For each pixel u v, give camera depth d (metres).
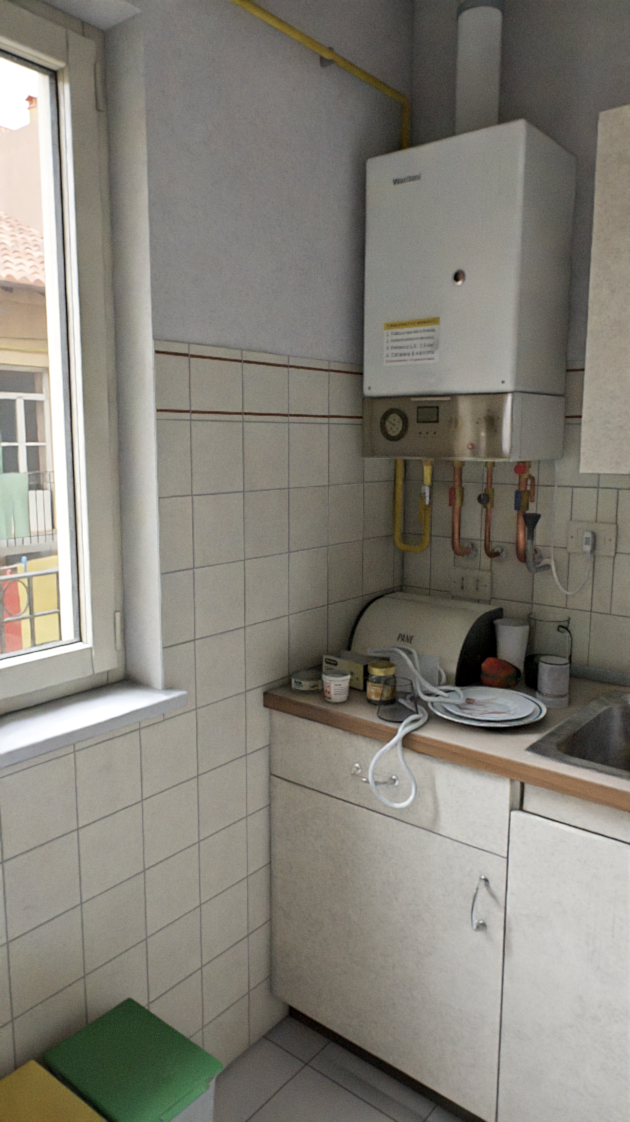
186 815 1.710
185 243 1.560
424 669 1.848
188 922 1.748
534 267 1.719
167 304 1.540
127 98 1.482
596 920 1.427
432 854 1.636
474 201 1.705
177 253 1.547
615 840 1.459
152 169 1.481
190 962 1.766
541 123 1.900
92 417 1.534
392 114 2.045
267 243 1.737
